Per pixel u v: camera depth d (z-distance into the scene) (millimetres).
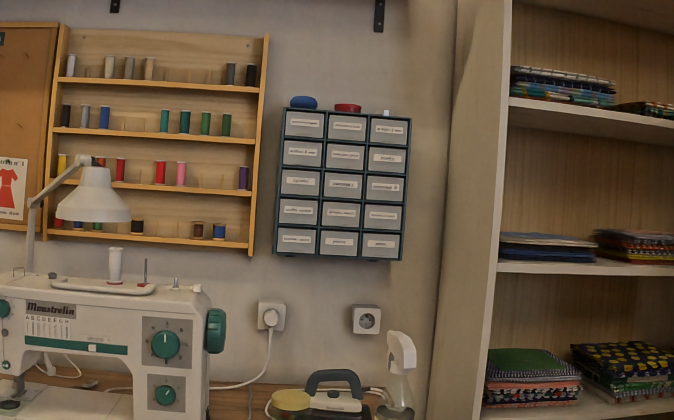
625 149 1362
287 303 1301
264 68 1224
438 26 1320
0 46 1185
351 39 1296
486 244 1040
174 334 786
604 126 1155
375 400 1217
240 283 1286
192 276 1272
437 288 1342
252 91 1223
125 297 787
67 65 1183
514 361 1173
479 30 1141
